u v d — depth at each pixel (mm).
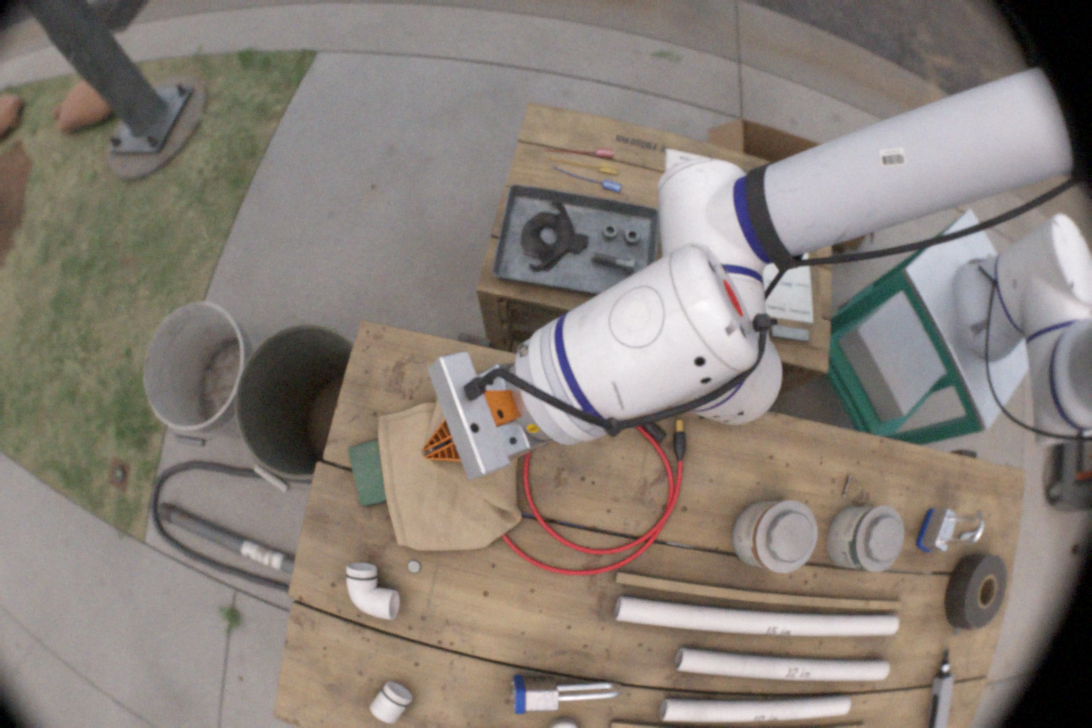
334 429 605
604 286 952
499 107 1589
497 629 549
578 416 377
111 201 1593
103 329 1472
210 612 1251
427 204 1512
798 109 1594
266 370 1106
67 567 1268
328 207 1520
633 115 1575
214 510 1320
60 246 1535
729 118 1573
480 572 565
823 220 400
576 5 1728
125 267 1522
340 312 1442
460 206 1507
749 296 466
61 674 1168
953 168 294
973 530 544
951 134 285
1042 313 535
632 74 1619
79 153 1670
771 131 1351
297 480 1320
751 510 550
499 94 1602
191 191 1578
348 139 1577
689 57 1651
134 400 1413
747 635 536
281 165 1565
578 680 533
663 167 1011
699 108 1582
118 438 1385
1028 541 1197
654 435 586
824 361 914
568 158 1018
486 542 558
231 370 1408
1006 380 725
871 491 569
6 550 1271
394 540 575
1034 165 240
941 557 540
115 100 1364
